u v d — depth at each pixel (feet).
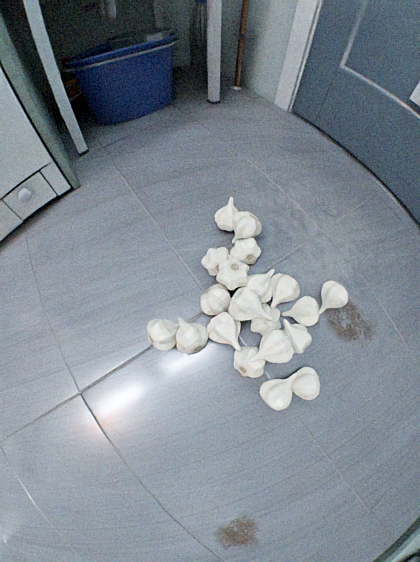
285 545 0.790
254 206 1.556
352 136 1.711
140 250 1.402
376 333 1.284
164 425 1.072
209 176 1.638
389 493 0.883
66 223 1.459
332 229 1.530
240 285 1.170
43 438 0.962
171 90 1.946
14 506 0.701
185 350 1.100
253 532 0.837
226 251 1.236
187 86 2.275
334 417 1.107
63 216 1.480
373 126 1.439
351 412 1.115
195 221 1.488
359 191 1.713
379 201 1.693
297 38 1.222
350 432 1.072
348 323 1.300
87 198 1.540
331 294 1.200
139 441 1.030
